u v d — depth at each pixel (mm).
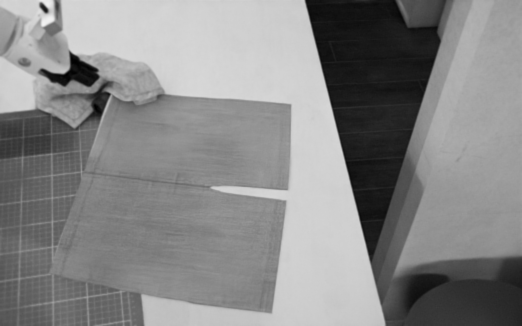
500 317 1461
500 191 1402
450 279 1651
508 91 1179
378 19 2831
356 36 2746
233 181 1181
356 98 2499
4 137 1220
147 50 1406
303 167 1215
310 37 1465
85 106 1265
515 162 1335
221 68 1382
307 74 1384
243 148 1234
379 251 1696
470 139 1262
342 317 1019
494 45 1094
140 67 1303
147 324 993
